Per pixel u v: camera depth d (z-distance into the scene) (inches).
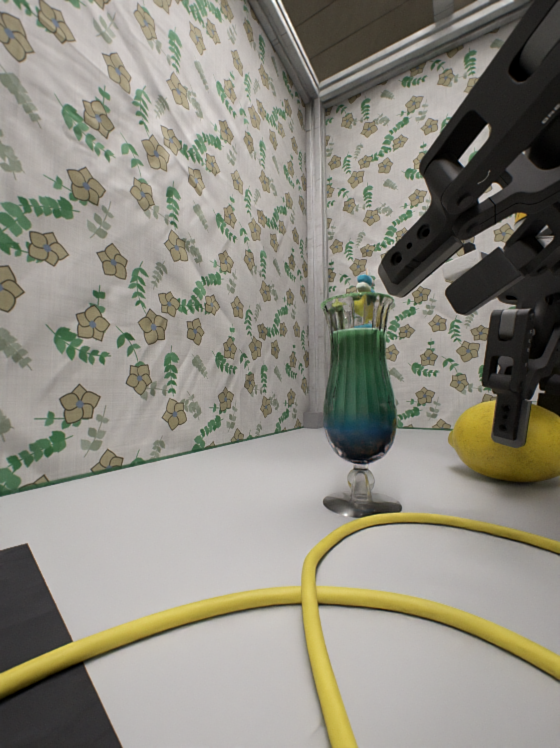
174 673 3.64
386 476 12.05
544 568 5.71
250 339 22.37
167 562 6.04
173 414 16.20
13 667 3.72
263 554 6.30
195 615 4.40
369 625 4.35
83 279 12.58
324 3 67.14
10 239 10.57
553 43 3.42
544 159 4.84
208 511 8.64
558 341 9.58
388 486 10.77
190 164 17.93
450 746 2.86
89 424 12.56
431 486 10.72
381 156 29.83
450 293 8.09
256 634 4.21
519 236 6.90
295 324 28.55
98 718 3.13
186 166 17.66
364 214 30.35
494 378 9.45
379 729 3.01
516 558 6.06
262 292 23.97
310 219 31.38
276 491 10.34
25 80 11.12
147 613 4.64
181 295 16.97
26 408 10.77
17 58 10.94
